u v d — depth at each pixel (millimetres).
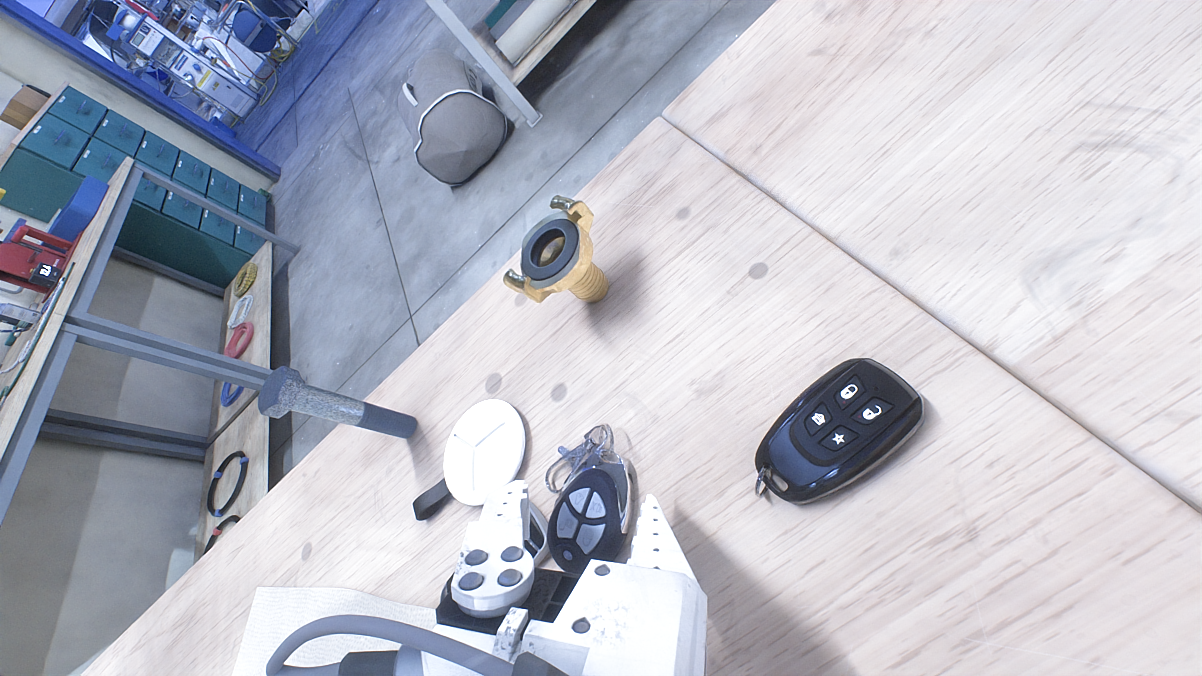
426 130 1979
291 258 3124
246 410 2212
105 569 1769
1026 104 184
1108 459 136
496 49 2212
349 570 296
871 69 228
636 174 290
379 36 3987
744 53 279
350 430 355
